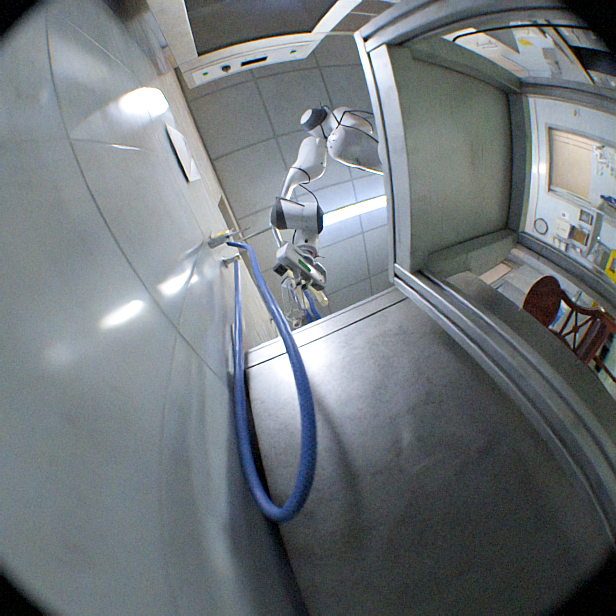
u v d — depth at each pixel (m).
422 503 0.162
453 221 0.326
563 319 1.633
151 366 0.174
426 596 0.070
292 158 1.800
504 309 0.306
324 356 0.367
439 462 0.191
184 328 0.274
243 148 1.639
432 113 0.215
